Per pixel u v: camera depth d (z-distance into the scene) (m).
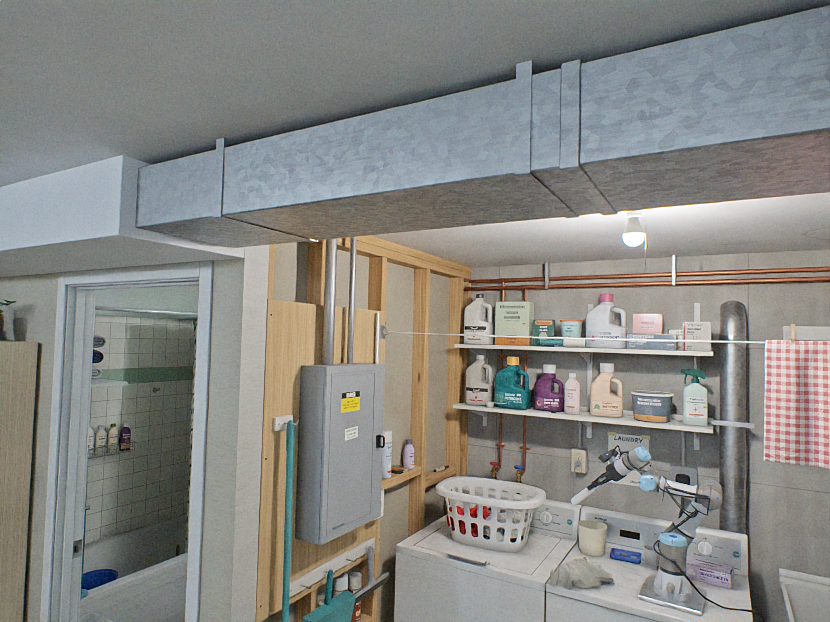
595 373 2.776
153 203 1.303
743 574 2.171
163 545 3.947
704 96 0.702
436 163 0.904
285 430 1.802
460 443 3.104
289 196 1.073
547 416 2.623
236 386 1.638
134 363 3.839
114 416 3.714
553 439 2.870
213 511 1.663
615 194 0.930
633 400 2.485
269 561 1.739
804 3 0.671
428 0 0.684
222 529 1.639
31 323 2.301
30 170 1.462
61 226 1.442
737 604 1.923
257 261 1.692
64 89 0.964
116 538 3.675
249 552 1.665
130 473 3.816
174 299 4.127
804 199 1.551
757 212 1.714
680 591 1.922
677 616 1.827
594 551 2.322
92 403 3.584
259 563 1.701
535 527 2.616
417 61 0.835
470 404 2.887
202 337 1.710
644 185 0.873
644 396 2.423
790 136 0.656
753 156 0.728
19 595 2.170
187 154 1.298
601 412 2.563
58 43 0.810
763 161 0.746
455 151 0.886
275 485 1.762
